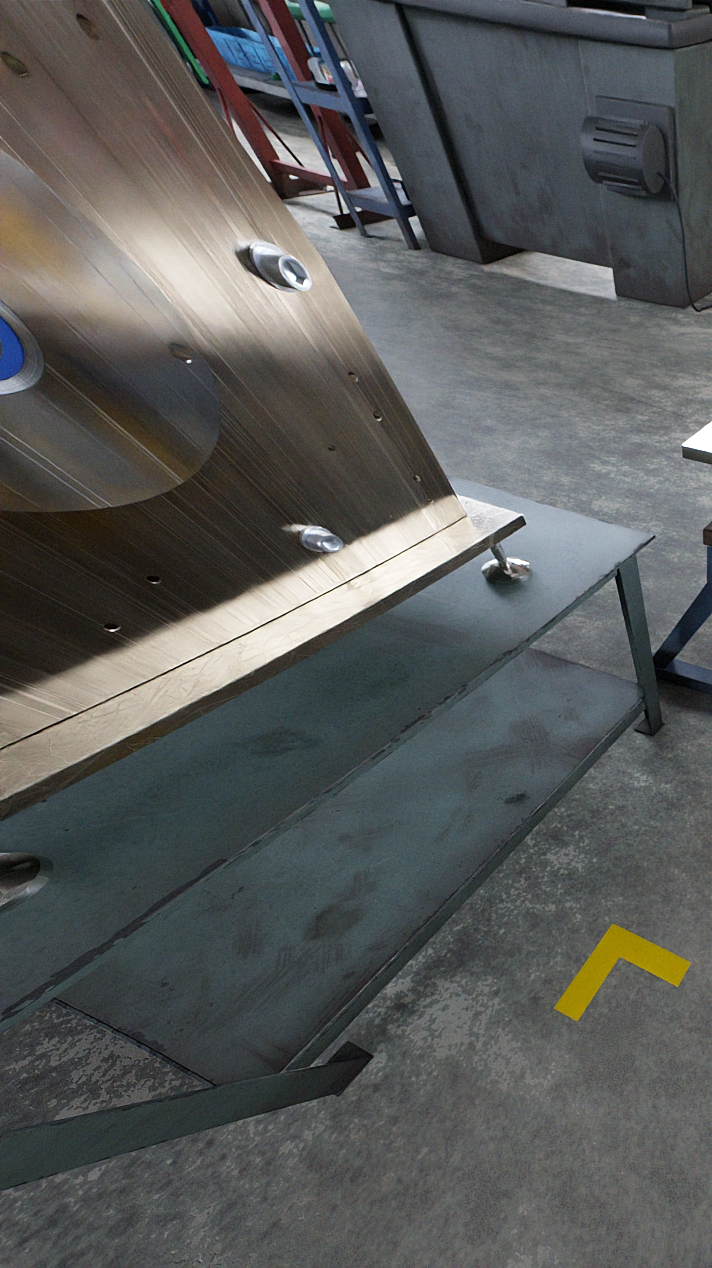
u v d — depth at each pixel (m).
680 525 1.768
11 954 0.400
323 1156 0.791
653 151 2.498
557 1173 0.775
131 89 0.340
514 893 0.985
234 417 0.410
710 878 1.002
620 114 2.536
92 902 0.418
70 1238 0.767
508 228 3.114
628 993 0.889
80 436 0.351
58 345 0.334
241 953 0.774
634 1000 0.883
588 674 1.101
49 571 0.375
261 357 0.410
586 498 1.861
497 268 3.272
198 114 0.359
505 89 2.710
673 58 2.389
